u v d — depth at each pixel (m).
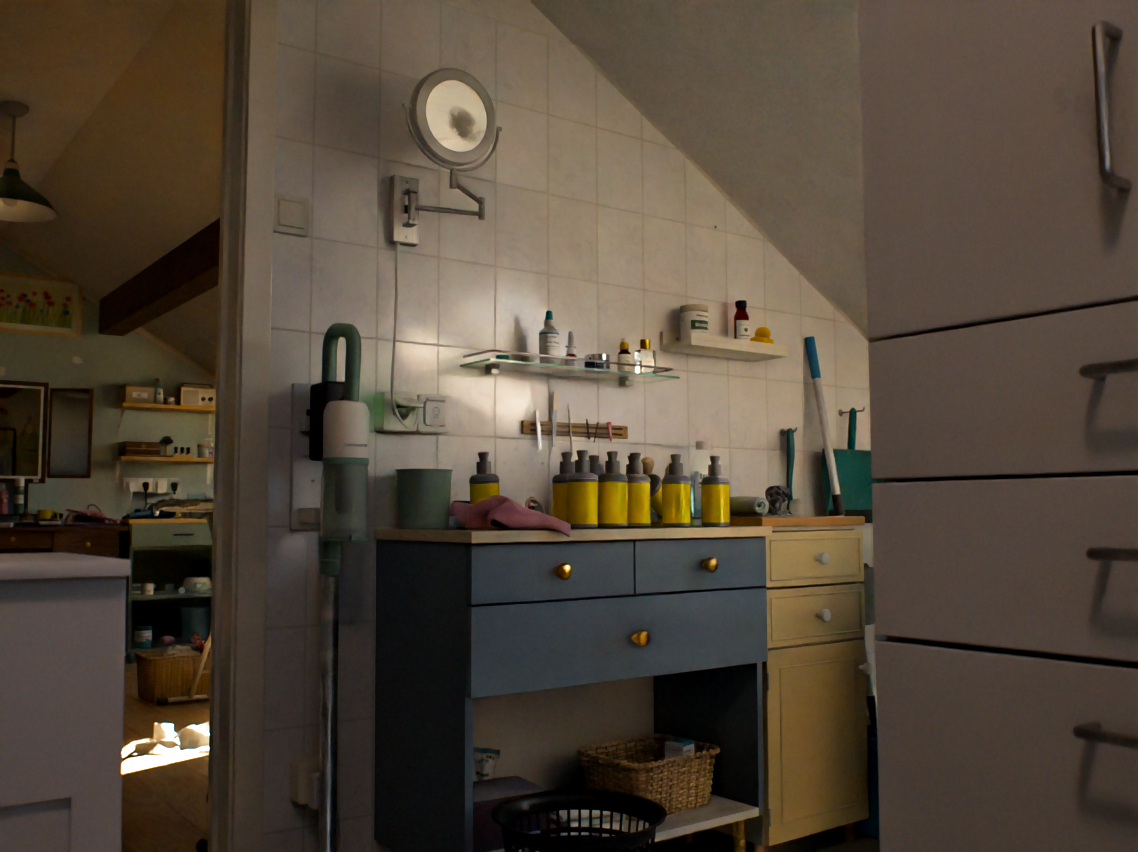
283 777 2.107
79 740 0.764
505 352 2.342
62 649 0.761
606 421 2.659
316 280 2.220
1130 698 0.833
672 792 2.323
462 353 2.421
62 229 5.424
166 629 6.291
